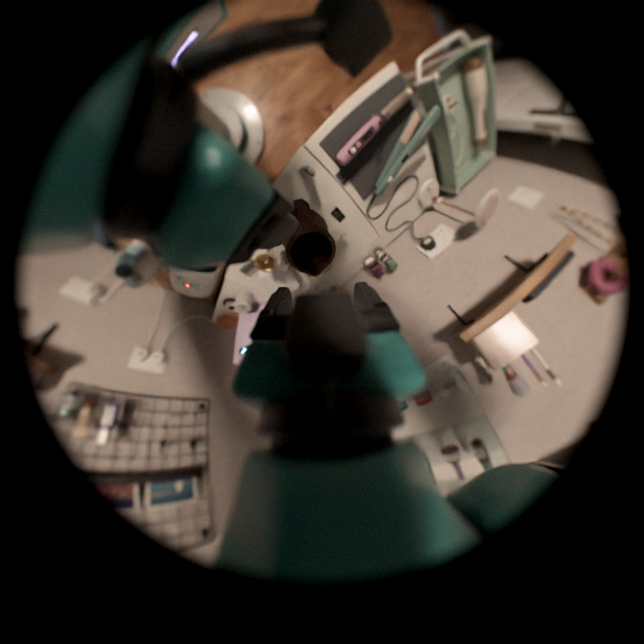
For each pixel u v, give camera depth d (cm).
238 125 41.1
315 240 37.5
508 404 11.6
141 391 21.0
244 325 49.2
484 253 26.1
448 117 17.8
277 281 45.7
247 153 57.8
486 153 23.2
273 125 52.6
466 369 21.9
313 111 51.1
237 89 32.1
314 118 54.4
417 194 37.5
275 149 63.5
